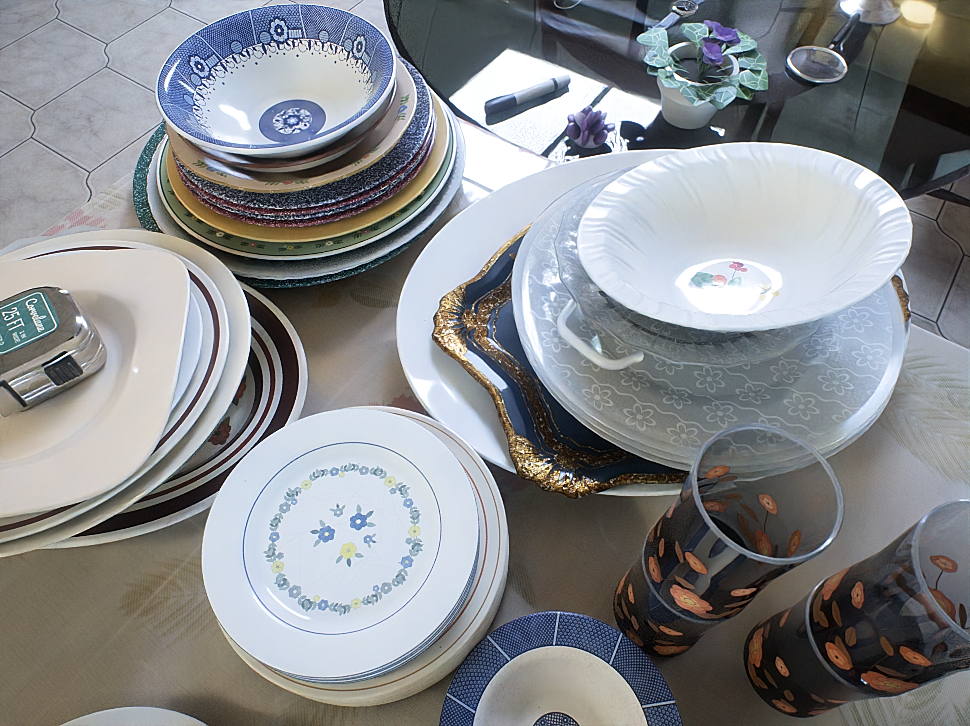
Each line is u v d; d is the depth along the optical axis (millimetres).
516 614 531
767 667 512
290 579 463
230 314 559
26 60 2147
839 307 455
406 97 671
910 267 1712
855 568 551
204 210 675
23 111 2016
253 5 2315
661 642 521
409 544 476
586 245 561
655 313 489
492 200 706
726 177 617
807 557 556
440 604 444
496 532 502
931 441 612
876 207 525
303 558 470
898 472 596
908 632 525
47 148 1931
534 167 799
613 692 477
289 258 647
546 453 549
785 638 523
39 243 613
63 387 502
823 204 571
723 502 581
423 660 455
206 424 493
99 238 617
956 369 653
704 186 622
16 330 489
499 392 574
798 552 558
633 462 540
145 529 526
